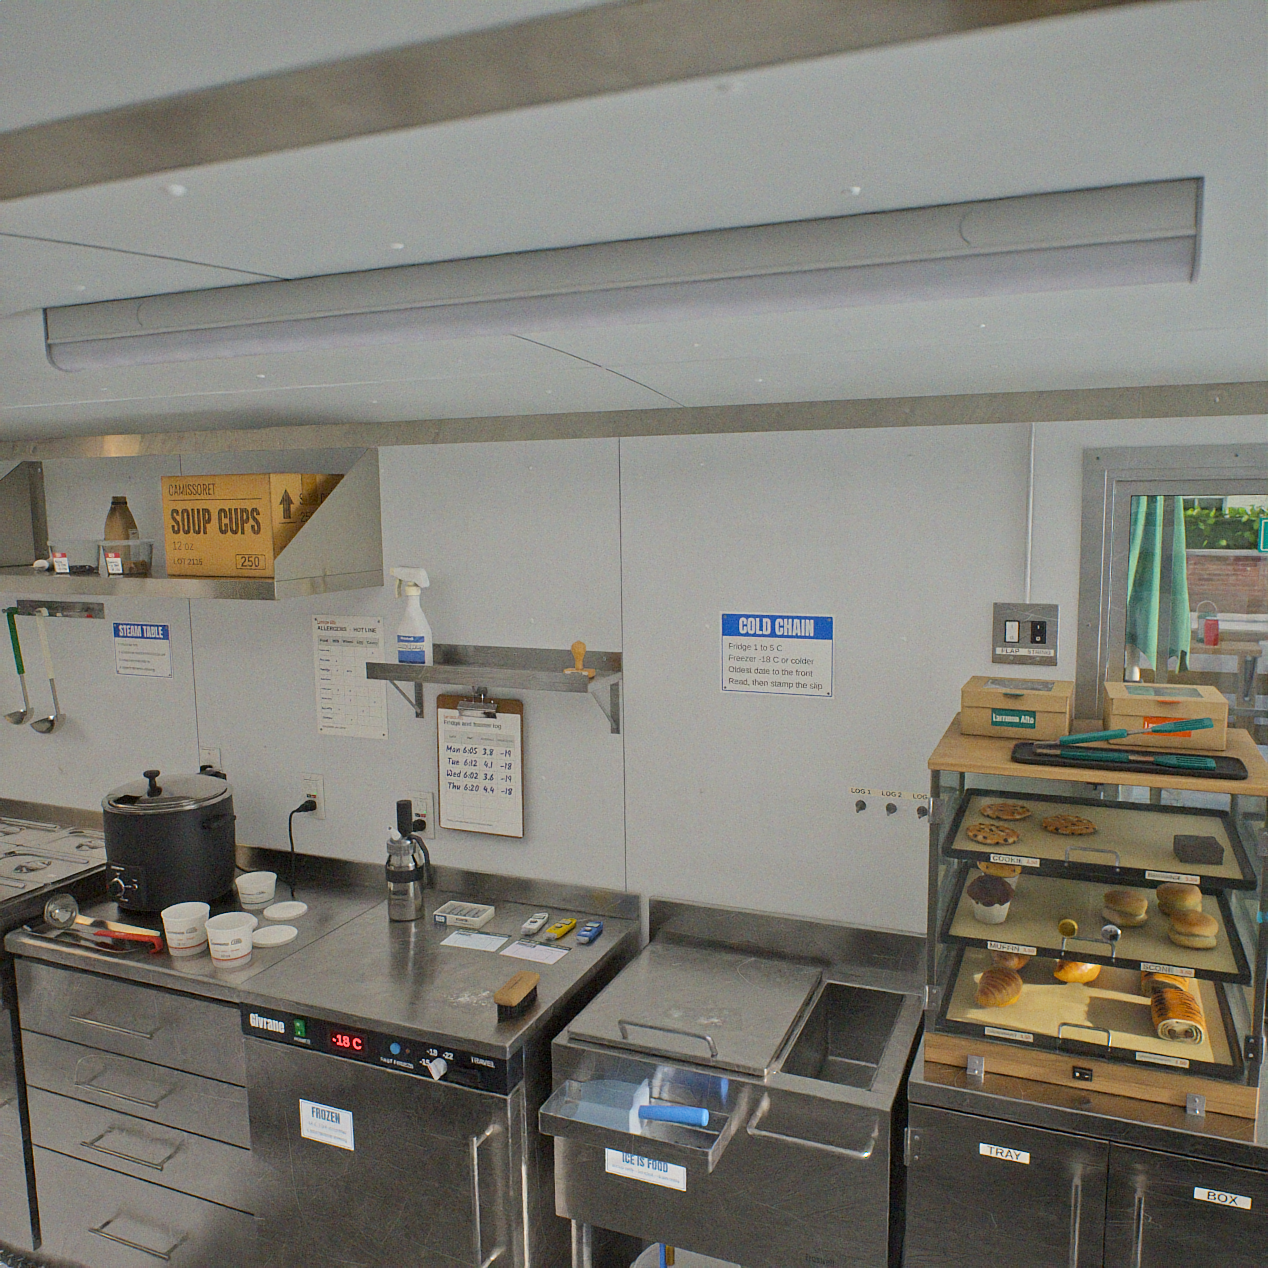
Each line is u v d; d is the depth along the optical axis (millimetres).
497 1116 1864
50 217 771
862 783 2152
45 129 365
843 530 2107
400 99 343
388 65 316
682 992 2069
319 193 738
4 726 3124
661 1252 1967
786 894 2243
